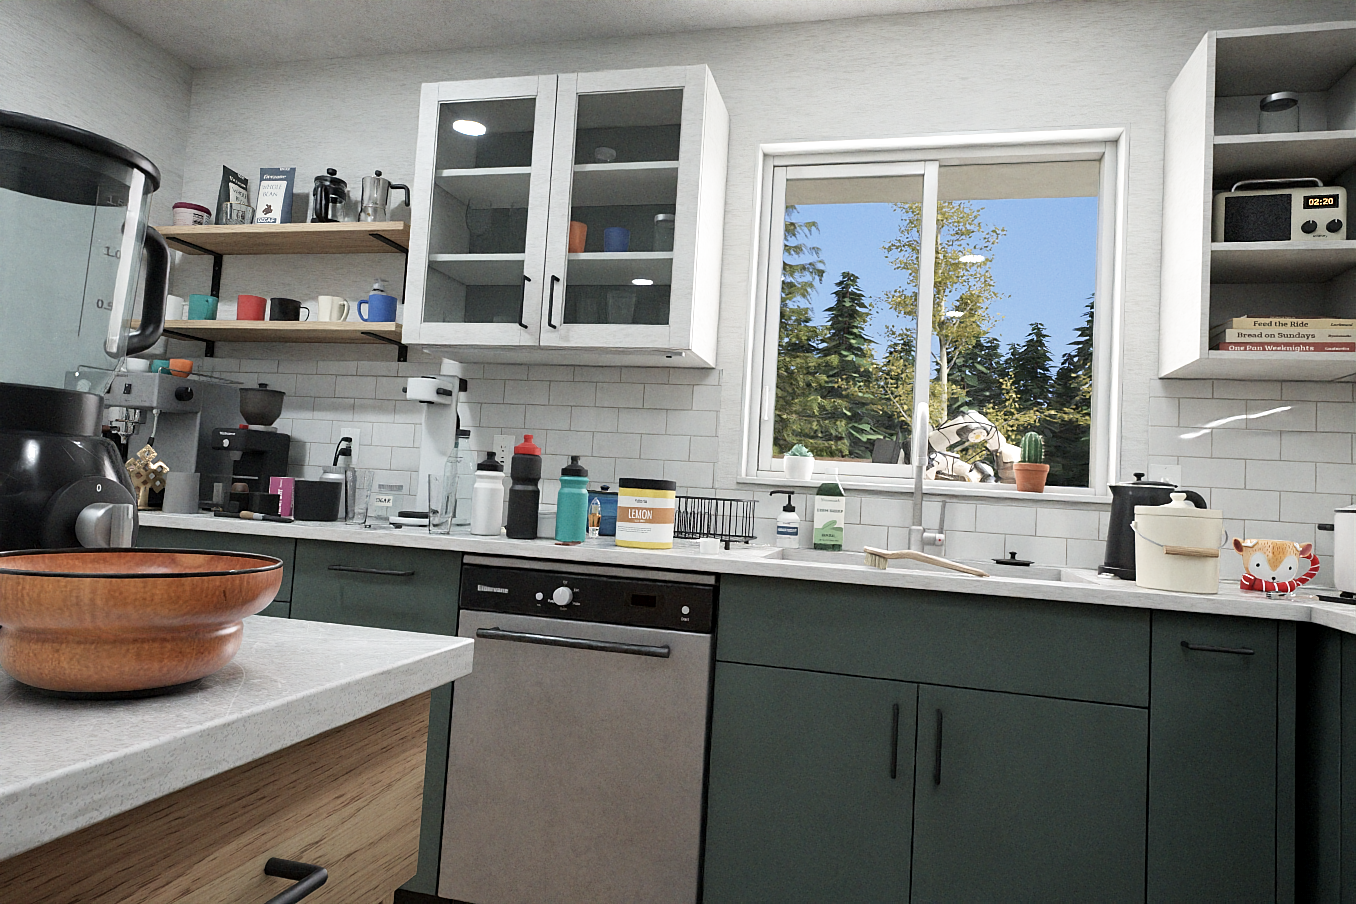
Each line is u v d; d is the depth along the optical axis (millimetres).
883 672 1740
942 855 1687
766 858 1768
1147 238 2236
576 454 2567
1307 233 1948
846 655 1760
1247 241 1985
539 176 2313
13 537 576
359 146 2847
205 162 2996
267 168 2794
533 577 1924
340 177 2856
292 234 2635
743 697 1805
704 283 2298
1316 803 1561
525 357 2493
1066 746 1648
